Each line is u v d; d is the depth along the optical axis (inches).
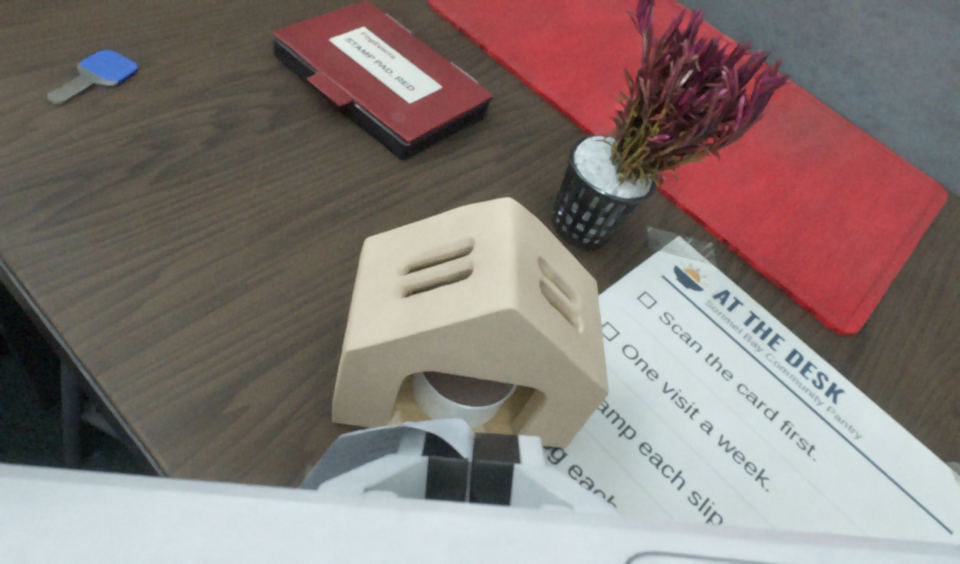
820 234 17.43
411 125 14.85
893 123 22.20
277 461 10.19
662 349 13.68
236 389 10.71
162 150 13.32
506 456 5.24
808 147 19.99
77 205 12.00
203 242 12.25
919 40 20.65
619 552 3.43
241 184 13.34
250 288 11.92
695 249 15.92
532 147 16.62
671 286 14.89
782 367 14.29
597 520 3.75
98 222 11.90
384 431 5.54
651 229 15.93
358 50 16.00
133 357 10.57
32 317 11.28
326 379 11.24
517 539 3.46
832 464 13.05
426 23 18.75
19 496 3.46
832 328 15.43
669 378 13.26
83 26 14.89
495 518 3.64
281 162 14.00
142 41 15.12
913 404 14.71
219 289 11.74
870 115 22.56
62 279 11.05
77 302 10.87
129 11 15.63
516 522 3.62
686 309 14.58
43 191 11.99
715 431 12.77
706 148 11.90
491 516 3.67
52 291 10.87
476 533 3.49
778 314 15.31
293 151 14.29
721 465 12.33
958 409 15.00
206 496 3.61
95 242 11.64
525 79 18.14
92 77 13.88
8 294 30.16
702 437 12.60
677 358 13.64
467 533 3.48
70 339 10.48
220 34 16.01
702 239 16.22
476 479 5.16
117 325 10.82
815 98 22.07
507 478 5.15
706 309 14.75
